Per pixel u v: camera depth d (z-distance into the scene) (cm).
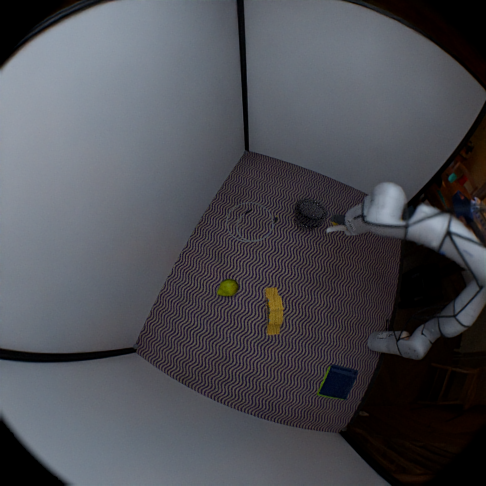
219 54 43.1
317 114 67.8
